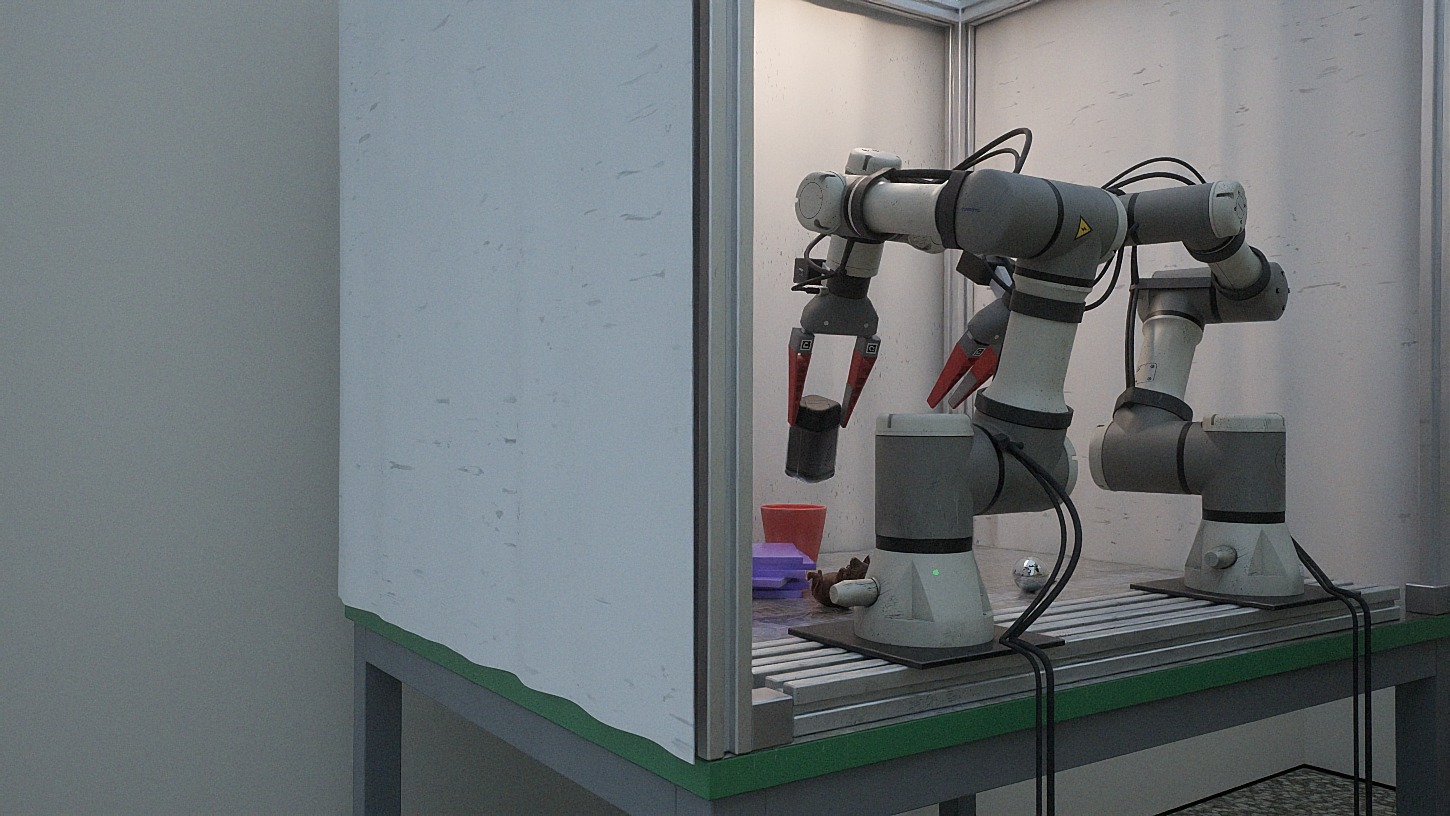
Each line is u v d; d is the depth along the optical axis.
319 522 1.766
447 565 1.235
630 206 0.912
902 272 2.170
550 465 1.032
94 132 1.586
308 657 1.757
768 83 1.993
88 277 1.581
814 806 0.901
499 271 1.130
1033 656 1.049
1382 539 1.589
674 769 0.870
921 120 2.192
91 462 1.584
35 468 1.545
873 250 1.332
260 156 1.714
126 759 1.611
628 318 0.913
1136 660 1.134
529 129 1.056
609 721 0.927
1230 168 1.783
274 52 1.726
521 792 1.970
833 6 2.076
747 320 0.852
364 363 1.466
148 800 1.628
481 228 1.152
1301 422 1.694
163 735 1.638
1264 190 1.733
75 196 1.572
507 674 1.124
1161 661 1.157
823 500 2.070
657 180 0.879
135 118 1.616
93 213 1.585
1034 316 1.082
